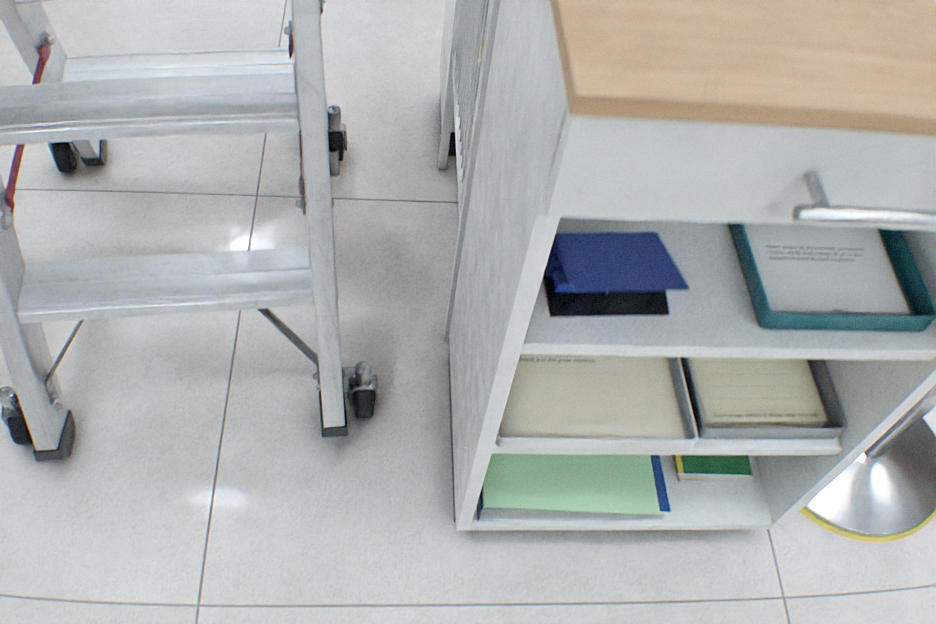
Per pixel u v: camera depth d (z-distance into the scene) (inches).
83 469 49.95
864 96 20.74
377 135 69.37
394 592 47.28
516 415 40.24
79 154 65.25
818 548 50.97
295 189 64.97
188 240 61.06
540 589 48.10
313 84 38.43
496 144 34.44
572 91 20.01
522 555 49.20
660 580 49.00
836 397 41.33
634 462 48.04
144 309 43.81
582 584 48.48
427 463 52.16
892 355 33.75
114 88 39.68
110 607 45.27
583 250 32.58
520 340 30.98
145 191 63.54
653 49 21.05
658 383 42.03
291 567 47.62
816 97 20.50
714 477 48.82
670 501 48.32
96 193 62.99
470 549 49.15
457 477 46.83
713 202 23.90
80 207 62.04
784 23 22.33
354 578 47.56
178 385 53.92
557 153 22.83
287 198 64.34
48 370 47.42
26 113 38.24
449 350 56.13
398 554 48.60
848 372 40.67
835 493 52.31
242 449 51.66
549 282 33.67
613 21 21.62
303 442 52.29
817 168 22.88
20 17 44.92
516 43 29.92
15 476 49.22
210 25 76.18
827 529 51.76
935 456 54.77
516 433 39.67
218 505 49.41
